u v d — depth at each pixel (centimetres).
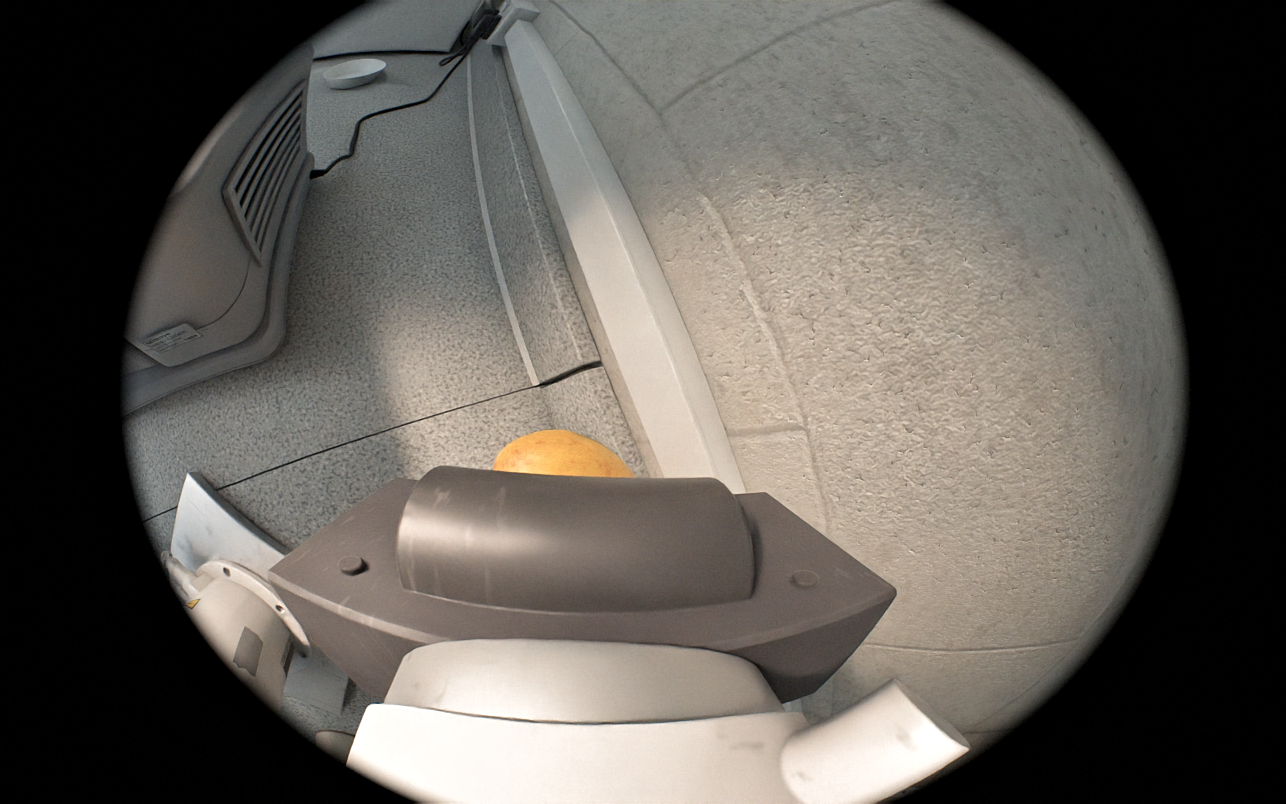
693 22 7.7
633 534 5.1
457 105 24.8
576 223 17.7
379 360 20.3
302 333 15.4
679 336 17.4
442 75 21.8
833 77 6.6
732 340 16.4
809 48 6.0
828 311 12.4
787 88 8.3
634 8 8.3
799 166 10.4
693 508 5.8
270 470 11.9
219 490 7.3
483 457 25.1
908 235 8.8
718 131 11.8
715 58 9.1
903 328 10.3
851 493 14.0
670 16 7.9
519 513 5.0
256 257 7.6
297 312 15.0
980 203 5.9
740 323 15.7
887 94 5.7
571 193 17.1
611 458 13.8
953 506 10.0
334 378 17.4
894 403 11.5
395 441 20.3
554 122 15.8
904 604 12.2
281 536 10.8
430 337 23.6
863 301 11.2
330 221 16.4
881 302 10.7
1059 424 5.8
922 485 11.1
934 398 10.1
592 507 5.5
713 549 5.1
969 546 9.3
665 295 17.4
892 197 8.5
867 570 5.3
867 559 13.9
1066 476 5.4
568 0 9.7
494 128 22.9
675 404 17.1
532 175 22.6
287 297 14.2
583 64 14.3
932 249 8.3
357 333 19.1
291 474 13.2
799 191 11.0
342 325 18.1
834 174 9.6
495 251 28.4
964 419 9.3
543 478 6.3
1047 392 6.1
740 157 11.9
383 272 20.8
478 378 26.1
